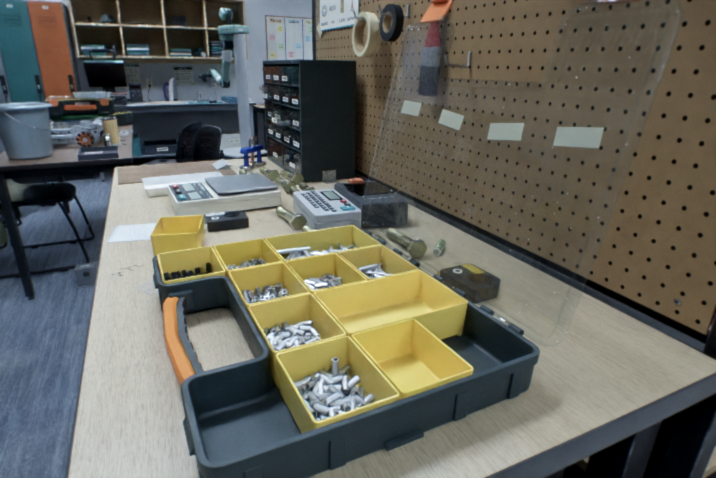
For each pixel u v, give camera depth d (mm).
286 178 1293
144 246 799
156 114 5495
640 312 628
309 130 1213
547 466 388
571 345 532
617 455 565
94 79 4851
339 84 1206
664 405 450
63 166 2268
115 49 4891
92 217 3785
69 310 2346
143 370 474
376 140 1216
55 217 3769
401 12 953
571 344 534
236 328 555
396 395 366
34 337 2104
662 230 558
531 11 693
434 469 363
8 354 1974
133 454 370
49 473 1399
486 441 391
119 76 4914
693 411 551
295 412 385
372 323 547
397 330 475
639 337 550
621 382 469
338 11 1315
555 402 439
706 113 495
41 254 3029
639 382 469
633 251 597
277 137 1466
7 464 1424
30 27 4356
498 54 770
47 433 1554
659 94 538
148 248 790
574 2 624
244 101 4812
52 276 2718
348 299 557
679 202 535
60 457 1459
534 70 705
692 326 540
